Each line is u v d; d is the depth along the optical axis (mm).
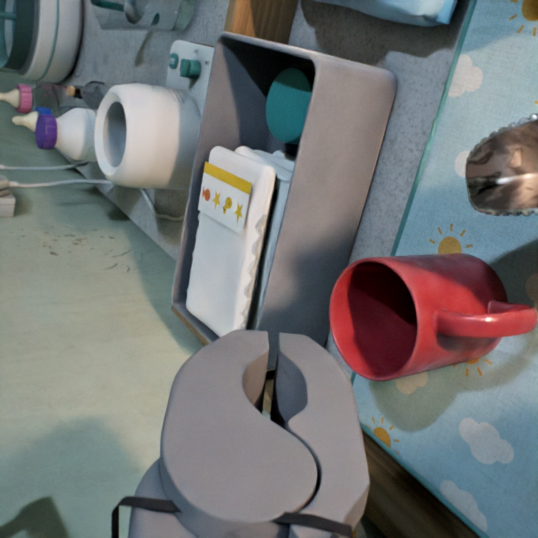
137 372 631
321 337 616
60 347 639
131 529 170
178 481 168
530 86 403
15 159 1202
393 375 382
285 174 557
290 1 631
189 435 186
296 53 498
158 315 753
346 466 180
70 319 696
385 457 538
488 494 444
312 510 163
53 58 1118
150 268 875
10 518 428
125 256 893
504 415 431
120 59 997
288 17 638
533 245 407
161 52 883
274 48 521
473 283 406
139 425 554
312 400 208
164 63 877
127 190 996
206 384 211
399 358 438
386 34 545
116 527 179
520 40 408
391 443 518
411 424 498
